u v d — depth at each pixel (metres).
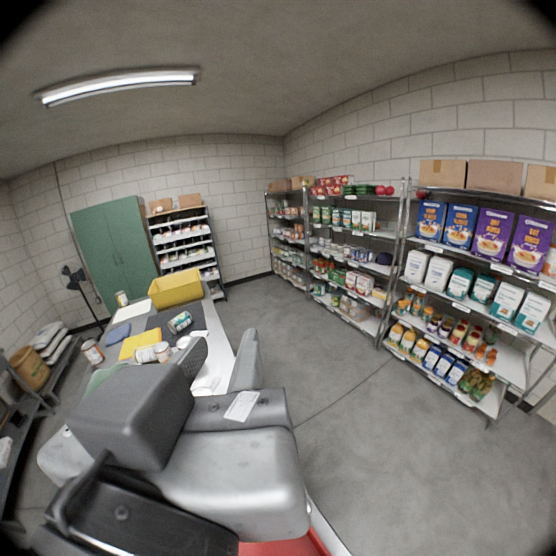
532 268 0.542
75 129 0.933
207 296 1.216
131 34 0.366
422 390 1.248
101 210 1.592
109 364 0.647
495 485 0.465
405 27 0.451
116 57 0.469
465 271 0.934
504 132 0.596
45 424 0.799
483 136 0.724
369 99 1.306
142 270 2.113
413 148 1.204
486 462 0.611
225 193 2.689
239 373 0.104
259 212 3.097
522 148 0.545
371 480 0.760
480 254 0.786
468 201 0.999
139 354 0.637
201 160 2.308
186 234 2.192
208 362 0.694
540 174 0.399
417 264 1.182
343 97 1.437
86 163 1.502
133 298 2.159
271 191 2.848
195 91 1.126
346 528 0.546
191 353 0.143
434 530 0.411
